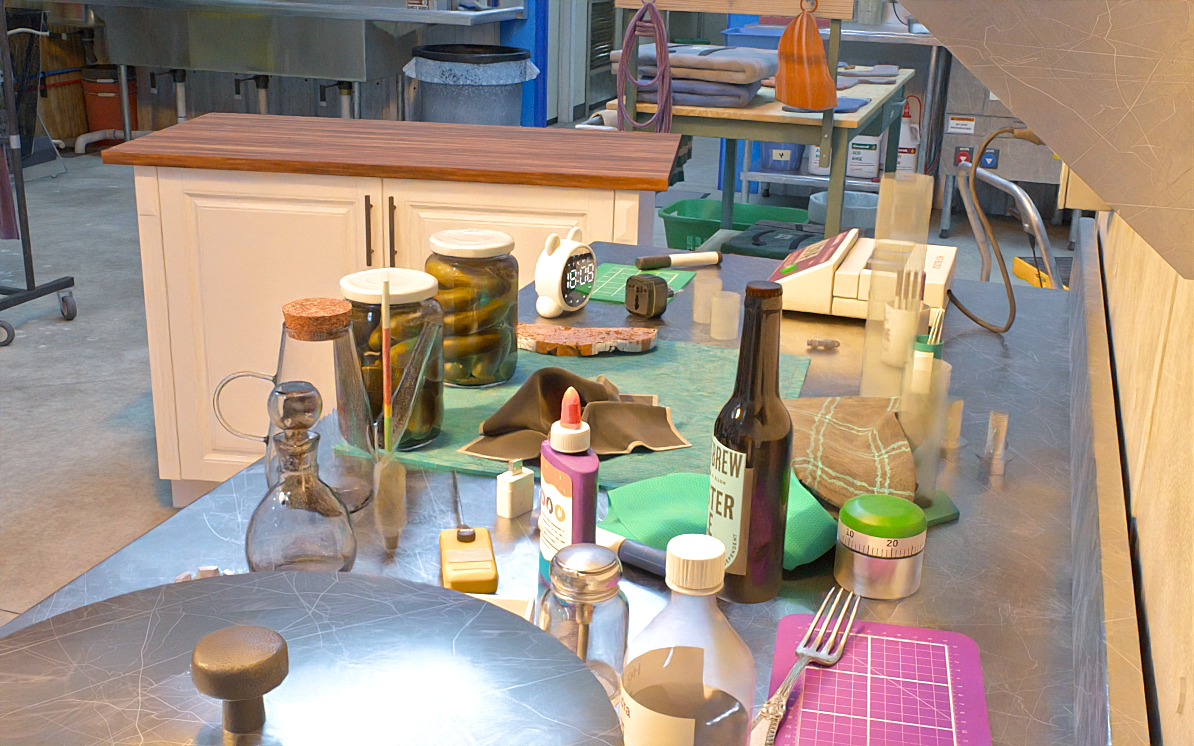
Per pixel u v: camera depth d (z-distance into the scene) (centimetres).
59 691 50.4
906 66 655.8
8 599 267.7
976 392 138.0
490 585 93.1
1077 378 126.9
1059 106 54.5
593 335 147.3
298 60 682.3
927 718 80.1
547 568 94.6
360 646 53.9
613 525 102.6
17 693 50.5
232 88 779.2
